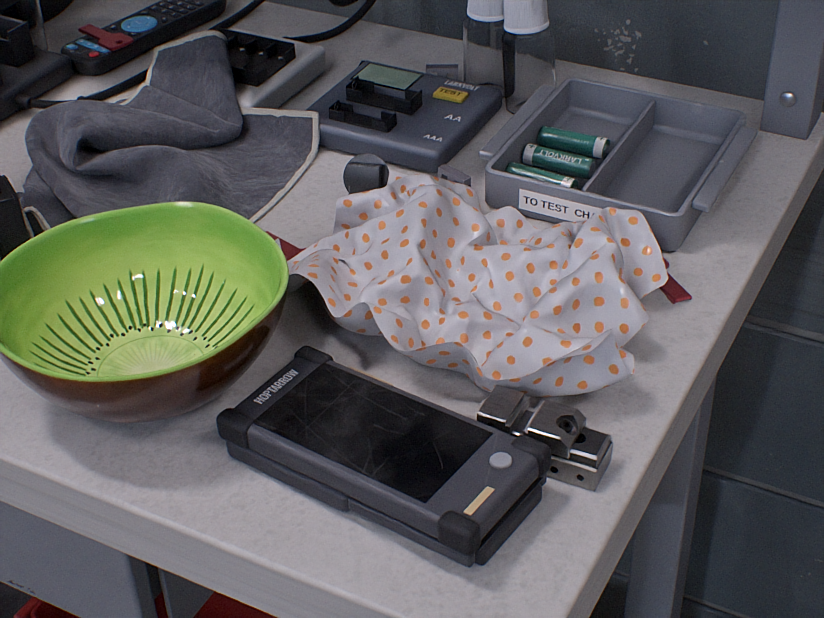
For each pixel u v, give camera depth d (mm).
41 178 867
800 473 1285
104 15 1127
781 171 884
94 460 671
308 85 1008
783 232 863
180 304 745
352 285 751
